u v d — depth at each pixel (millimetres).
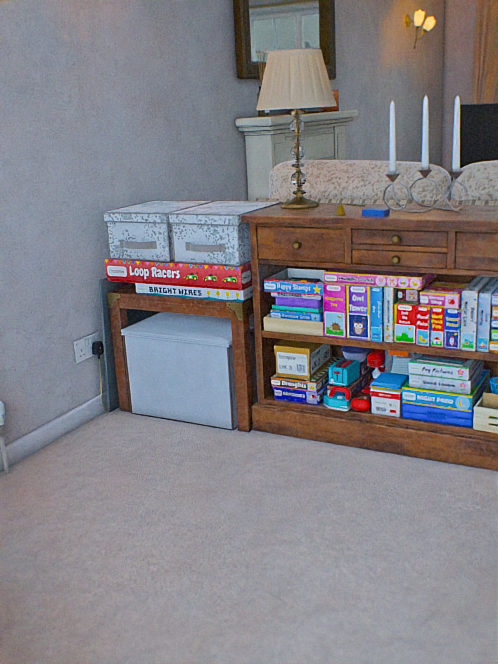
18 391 2688
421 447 2545
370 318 2548
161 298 2854
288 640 1726
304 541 2115
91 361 3027
